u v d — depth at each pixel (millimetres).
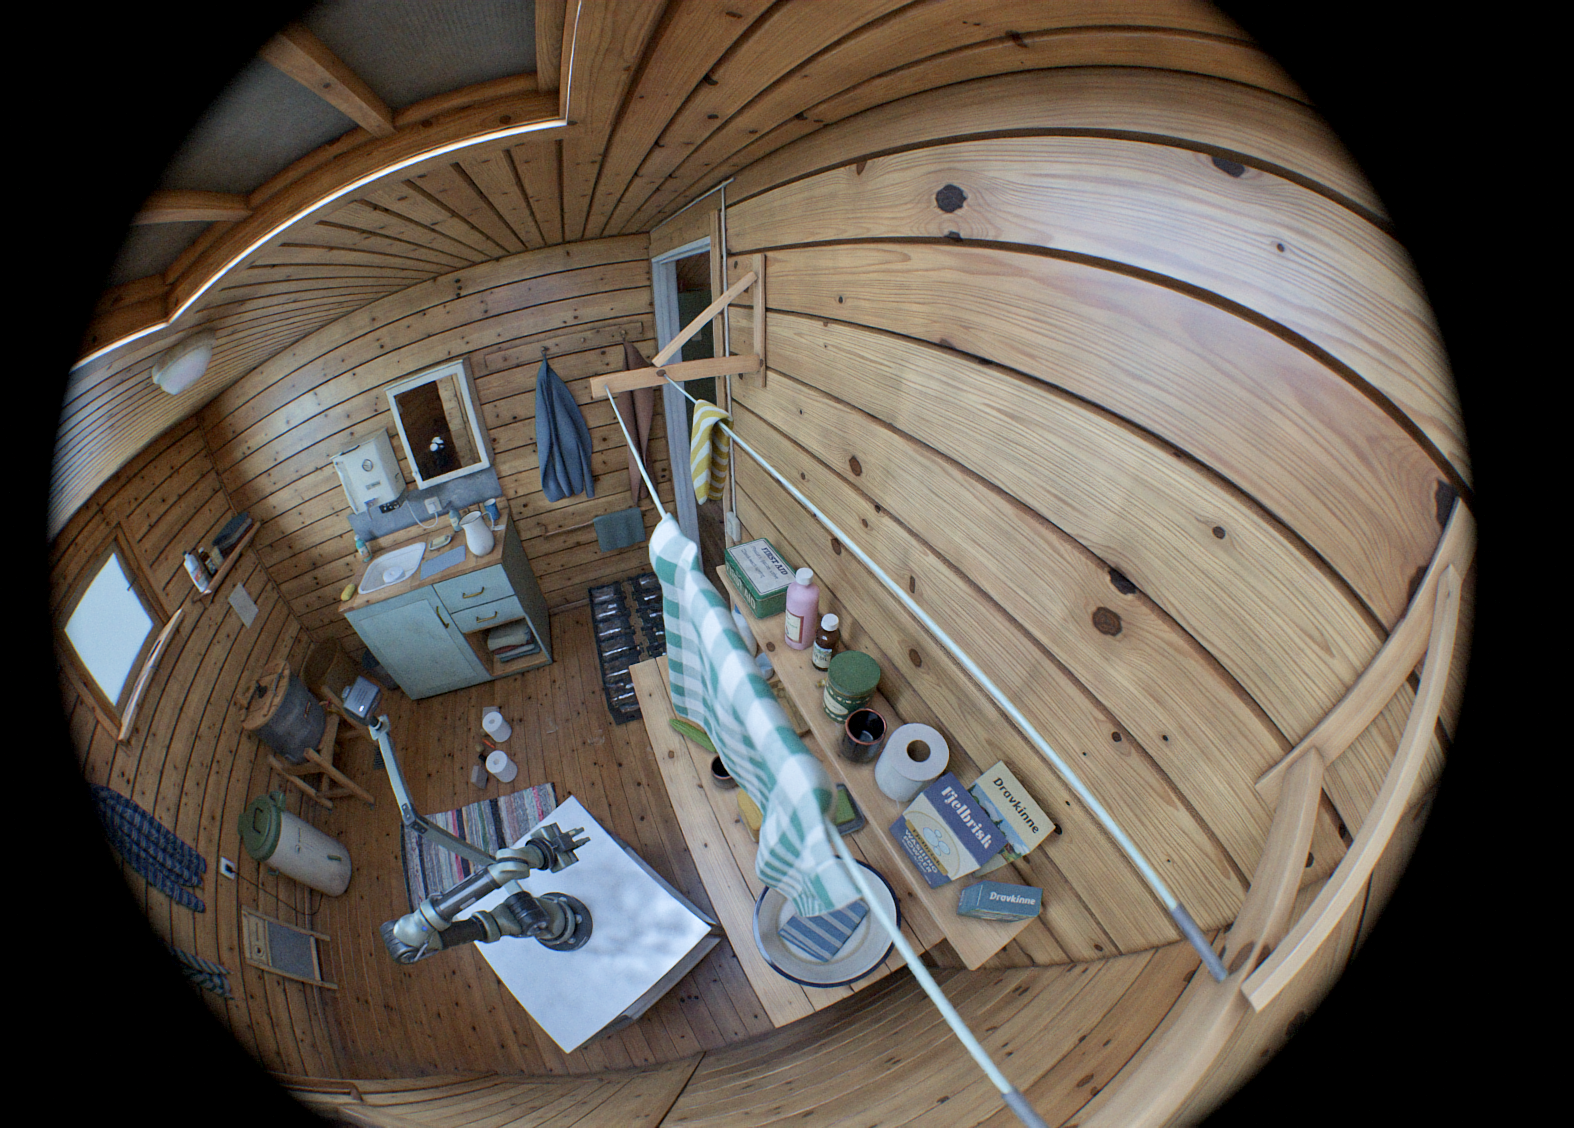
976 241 338
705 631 265
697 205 976
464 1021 601
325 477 1364
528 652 2122
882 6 110
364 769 1447
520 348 1601
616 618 2342
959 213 332
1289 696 129
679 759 1100
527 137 308
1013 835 408
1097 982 229
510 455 1887
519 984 535
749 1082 416
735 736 270
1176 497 236
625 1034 760
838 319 622
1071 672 393
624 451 2175
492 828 1395
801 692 826
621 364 1893
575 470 1992
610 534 2333
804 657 899
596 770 1719
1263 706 156
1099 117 128
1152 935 211
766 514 1164
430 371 1340
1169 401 218
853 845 890
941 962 760
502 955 590
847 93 299
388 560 1684
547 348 1664
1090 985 235
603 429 2050
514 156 376
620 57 178
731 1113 274
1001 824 430
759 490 1165
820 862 156
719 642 247
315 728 1105
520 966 579
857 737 724
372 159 188
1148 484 261
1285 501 133
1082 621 362
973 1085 165
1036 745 447
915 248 414
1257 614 168
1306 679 114
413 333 1297
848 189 462
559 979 577
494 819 1433
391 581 1521
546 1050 617
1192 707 234
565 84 212
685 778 1053
